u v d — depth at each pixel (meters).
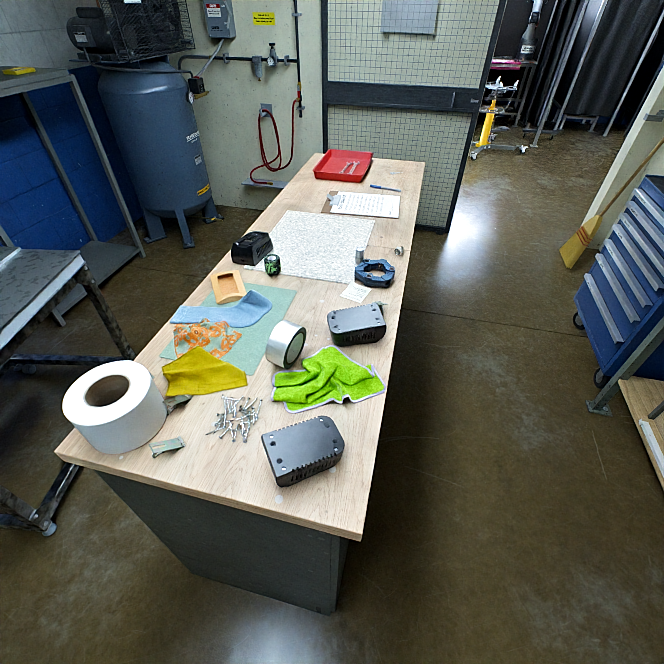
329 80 2.793
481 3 2.281
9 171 2.352
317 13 2.542
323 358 0.891
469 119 2.743
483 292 2.682
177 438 0.729
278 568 0.991
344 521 0.621
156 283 2.745
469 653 1.213
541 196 3.965
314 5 2.518
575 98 5.478
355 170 1.846
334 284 1.127
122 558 1.411
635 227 1.823
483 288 2.719
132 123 2.510
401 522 1.512
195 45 2.853
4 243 1.967
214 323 0.926
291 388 0.814
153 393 0.716
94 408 0.660
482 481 1.641
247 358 0.894
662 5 4.656
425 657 1.205
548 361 2.181
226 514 0.779
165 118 2.545
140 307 2.535
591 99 5.448
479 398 1.979
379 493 1.600
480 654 1.211
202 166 2.963
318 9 2.527
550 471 1.677
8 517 1.413
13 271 1.454
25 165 2.440
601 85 5.301
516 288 2.721
